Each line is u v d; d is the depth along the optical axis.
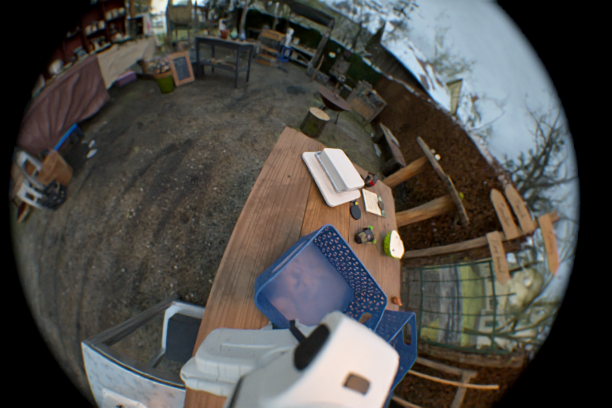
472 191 0.898
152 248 0.648
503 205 0.437
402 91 2.552
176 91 1.250
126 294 0.434
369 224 0.460
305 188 0.406
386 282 0.385
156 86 1.141
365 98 3.382
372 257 0.403
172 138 1.003
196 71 1.451
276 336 0.114
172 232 0.754
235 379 0.055
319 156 0.452
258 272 0.264
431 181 1.682
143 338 0.362
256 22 2.707
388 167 2.159
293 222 0.345
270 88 2.115
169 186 0.855
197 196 0.930
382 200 0.548
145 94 1.017
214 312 0.196
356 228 0.424
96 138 0.566
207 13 1.530
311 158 0.448
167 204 0.804
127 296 0.432
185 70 1.228
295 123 1.833
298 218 0.355
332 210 0.413
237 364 0.065
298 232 0.339
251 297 0.236
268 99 1.889
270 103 1.850
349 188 0.377
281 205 0.352
